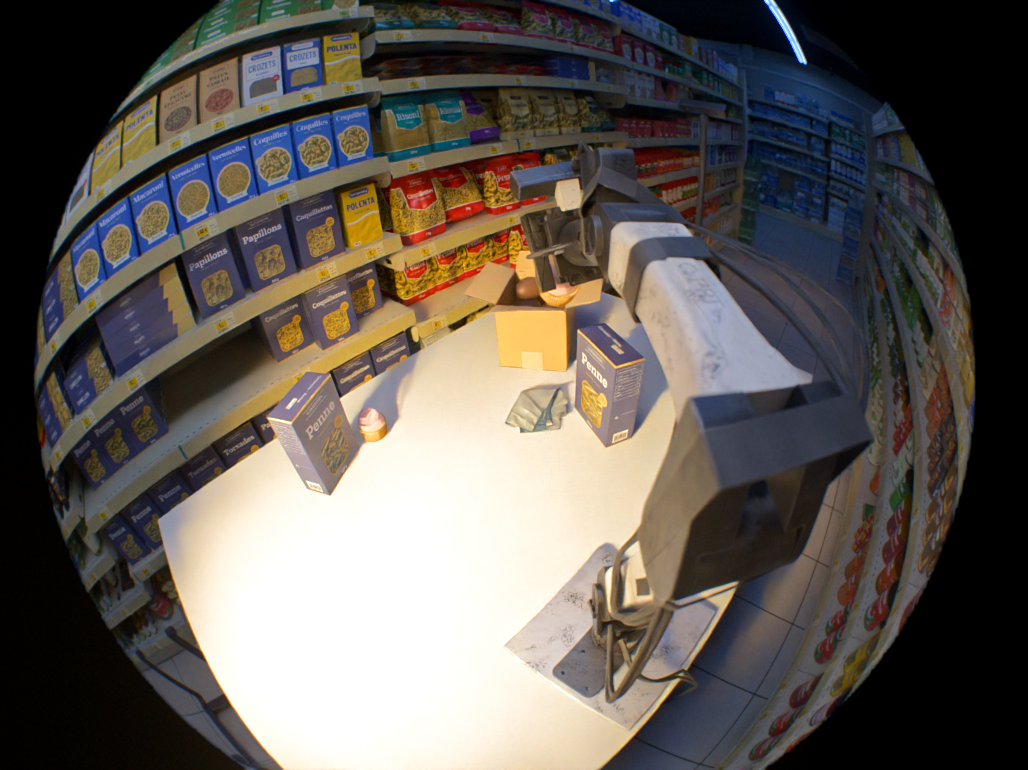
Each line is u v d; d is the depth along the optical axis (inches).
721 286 9.01
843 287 116.33
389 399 36.58
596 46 53.17
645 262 10.10
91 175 14.70
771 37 109.14
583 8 45.31
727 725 27.53
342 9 24.85
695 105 28.48
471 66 42.17
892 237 57.13
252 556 23.20
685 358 8.05
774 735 19.60
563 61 50.15
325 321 42.83
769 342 88.99
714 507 6.22
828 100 131.14
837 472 6.19
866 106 105.28
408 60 35.68
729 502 6.20
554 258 19.01
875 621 18.44
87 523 21.37
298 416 24.08
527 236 19.11
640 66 61.99
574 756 12.99
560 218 18.46
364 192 39.72
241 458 39.78
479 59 41.76
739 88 111.88
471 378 38.25
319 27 28.84
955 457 14.07
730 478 5.30
